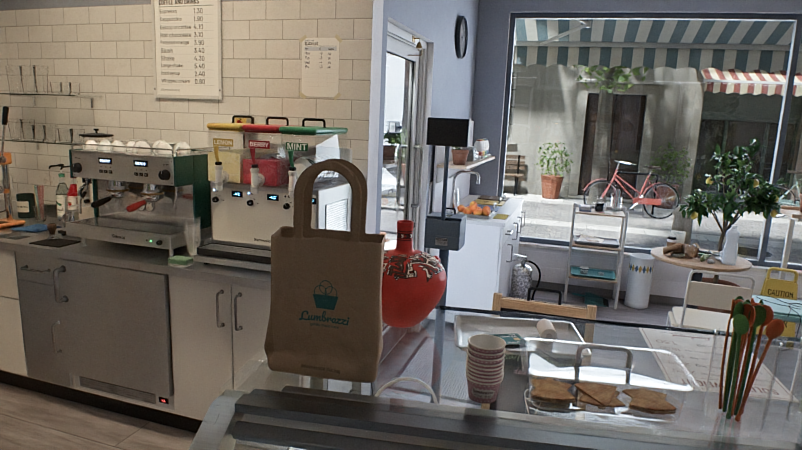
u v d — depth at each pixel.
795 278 4.305
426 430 0.811
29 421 2.847
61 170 3.424
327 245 0.926
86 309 2.798
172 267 2.580
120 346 2.771
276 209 2.597
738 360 0.823
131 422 2.897
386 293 1.124
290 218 2.583
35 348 2.999
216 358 2.633
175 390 2.745
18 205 3.494
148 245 2.688
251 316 2.530
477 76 5.430
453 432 0.804
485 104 5.454
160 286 2.627
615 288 5.330
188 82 3.121
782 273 4.805
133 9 3.157
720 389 0.875
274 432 0.840
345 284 0.925
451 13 4.299
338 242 0.919
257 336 2.540
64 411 2.962
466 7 4.794
